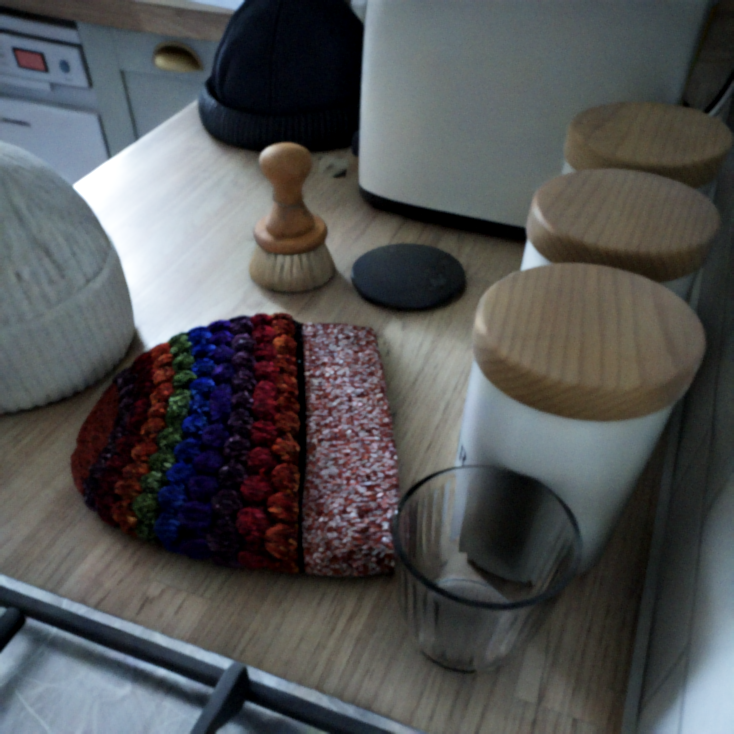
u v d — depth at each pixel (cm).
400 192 64.2
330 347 49.3
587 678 35.0
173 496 37.6
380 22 55.9
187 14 112.4
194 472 38.8
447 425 47.4
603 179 39.8
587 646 36.1
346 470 41.3
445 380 50.5
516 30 51.8
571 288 32.5
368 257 60.0
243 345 45.7
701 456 37.4
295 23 71.3
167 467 38.9
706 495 33.6
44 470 45.0
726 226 54.0
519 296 32.2
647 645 35.6
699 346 29.5
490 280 59.1
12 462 45.5
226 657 35.3
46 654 35.5
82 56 128.9
